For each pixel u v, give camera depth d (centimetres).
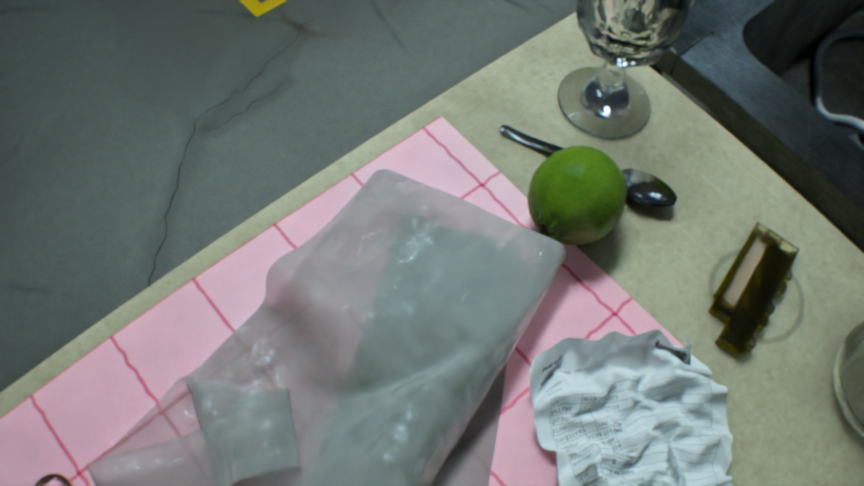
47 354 142.9
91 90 176.3
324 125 172.1
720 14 69.1
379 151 57.1
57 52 182.7
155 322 49.7
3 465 44.3
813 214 55.7
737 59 66.2
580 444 46.5
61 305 148.3
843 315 51.5
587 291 51.8
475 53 184.3
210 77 178.6
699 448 45.2
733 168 57.5
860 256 54.0
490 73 61.2
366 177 55.8
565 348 48.6
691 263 53.3
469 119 58.8
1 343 143.5
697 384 46.8
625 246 53.8
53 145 168.0
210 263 52.1
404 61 182.3
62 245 155.1
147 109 173.5
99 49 183.1
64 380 47.4
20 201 160.3
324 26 187.5
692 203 55.8
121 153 167.2
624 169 55.6
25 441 45.2
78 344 48.8
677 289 52.2
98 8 190.7
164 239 156.6
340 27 187.5
